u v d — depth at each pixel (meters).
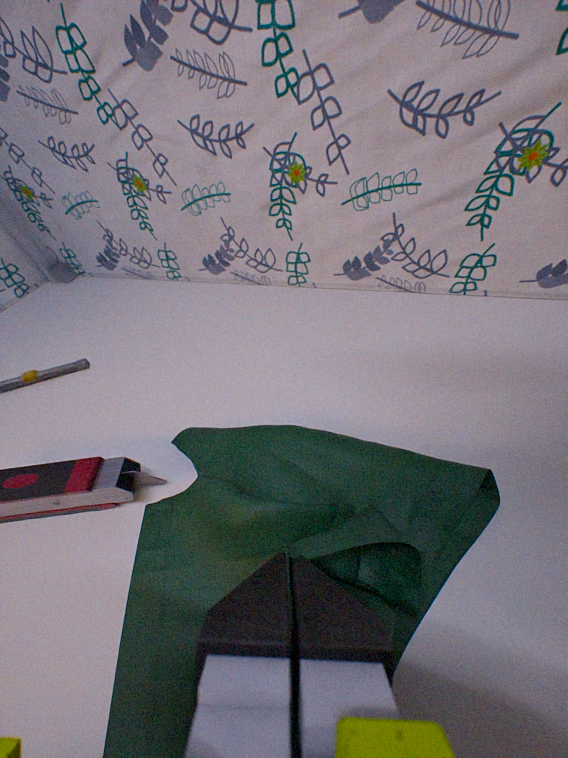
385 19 0.206
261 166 0.300
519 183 0.252
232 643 0.075
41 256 0.484
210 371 0.308
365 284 0.368
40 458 0.259
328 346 0.311
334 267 0.363
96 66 0.277
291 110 0.259
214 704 0.067
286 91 0.250
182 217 0.372
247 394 0.279
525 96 0.214
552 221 0.265
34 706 0.152
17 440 0.277
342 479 0.193
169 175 0.336
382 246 0.326
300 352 0.310
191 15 0.232
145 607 0.173
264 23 0.224
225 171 0.314
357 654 0.075
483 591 0.160
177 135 0.301
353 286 0.375
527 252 0.289
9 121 0.342
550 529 0.175
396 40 0.211
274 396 0.273
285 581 0.107
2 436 0.283
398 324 0.320
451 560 0.170
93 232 0.435
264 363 0.306
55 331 0.403
